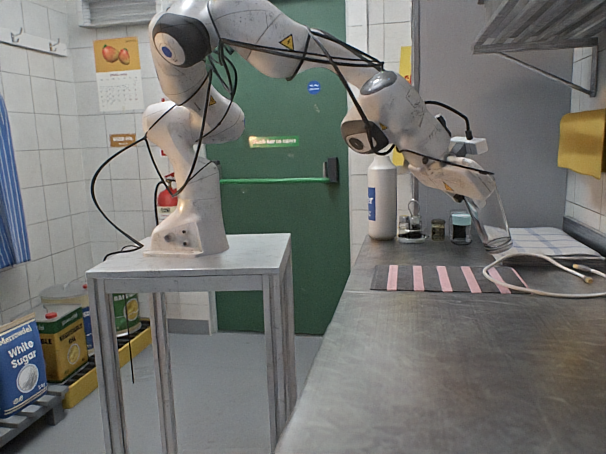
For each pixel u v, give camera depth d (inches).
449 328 31.16
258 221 118.74
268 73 36.35
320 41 36.54
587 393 22.92
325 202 114.69
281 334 44.50
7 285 99.22
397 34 102.59
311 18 108.42
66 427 84.62
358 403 22.74
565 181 58.10
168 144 47.90
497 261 44.80
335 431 20.63
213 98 46.18
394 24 102.38
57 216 113.47
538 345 28.24
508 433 20.09
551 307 34.24
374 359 27.18
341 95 109.90
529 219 59.58
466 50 57.84
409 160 36.47
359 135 36.26
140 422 85.37
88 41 116.48
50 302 99.82
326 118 111.41
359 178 109.16
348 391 23.85
